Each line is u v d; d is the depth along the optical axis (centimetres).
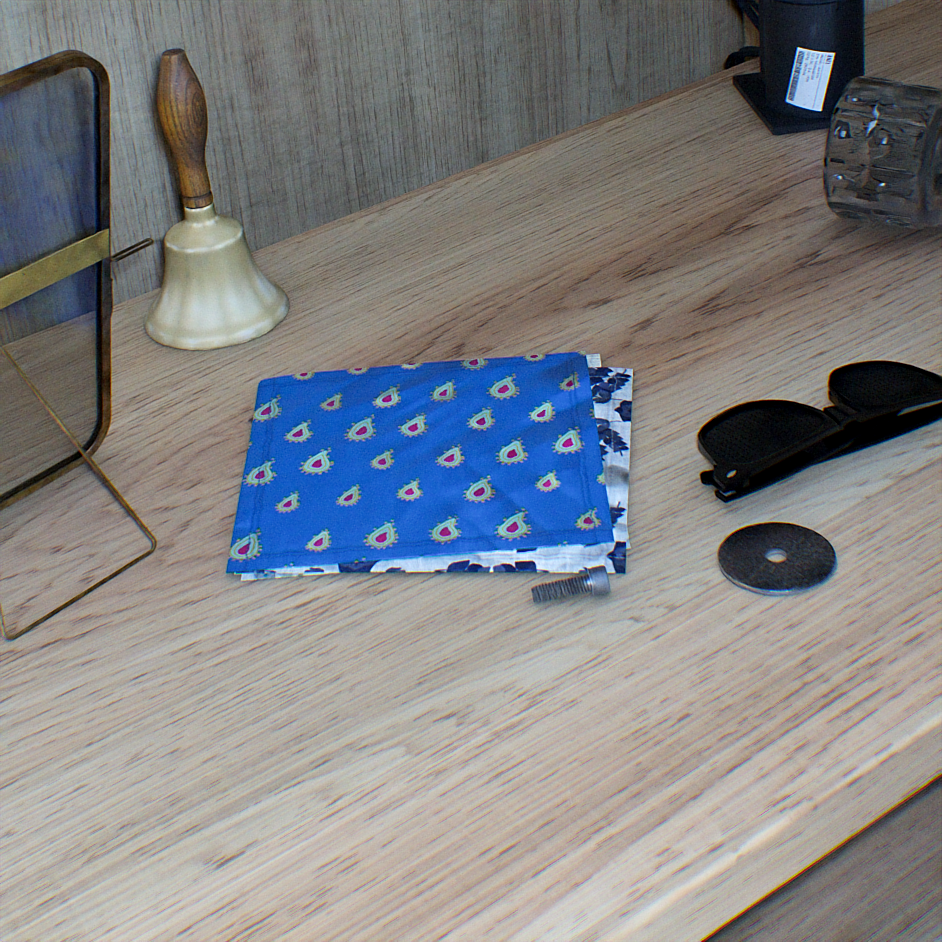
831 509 84.1
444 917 64.6
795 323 99.7
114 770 73.1
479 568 82.2
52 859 69.0
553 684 75.2
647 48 165.7
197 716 75.5
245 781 71.8
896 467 86.6
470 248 111.8
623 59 164.4
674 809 68.2
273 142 145.3
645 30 164.9
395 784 70.8
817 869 103.2
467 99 155.4
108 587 84.2
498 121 158.0
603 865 66.1
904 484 85.3
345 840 68.4
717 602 78.9
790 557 80.8
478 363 98.3
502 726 73.2
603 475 87.6
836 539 82.0
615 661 76.1
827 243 107.8
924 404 91.2
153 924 65.7
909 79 128.9
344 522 86.2
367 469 90.1
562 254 109.9
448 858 67.1
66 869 68.5
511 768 71.0
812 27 120.5
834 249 107.0
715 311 101.8
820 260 106.0
